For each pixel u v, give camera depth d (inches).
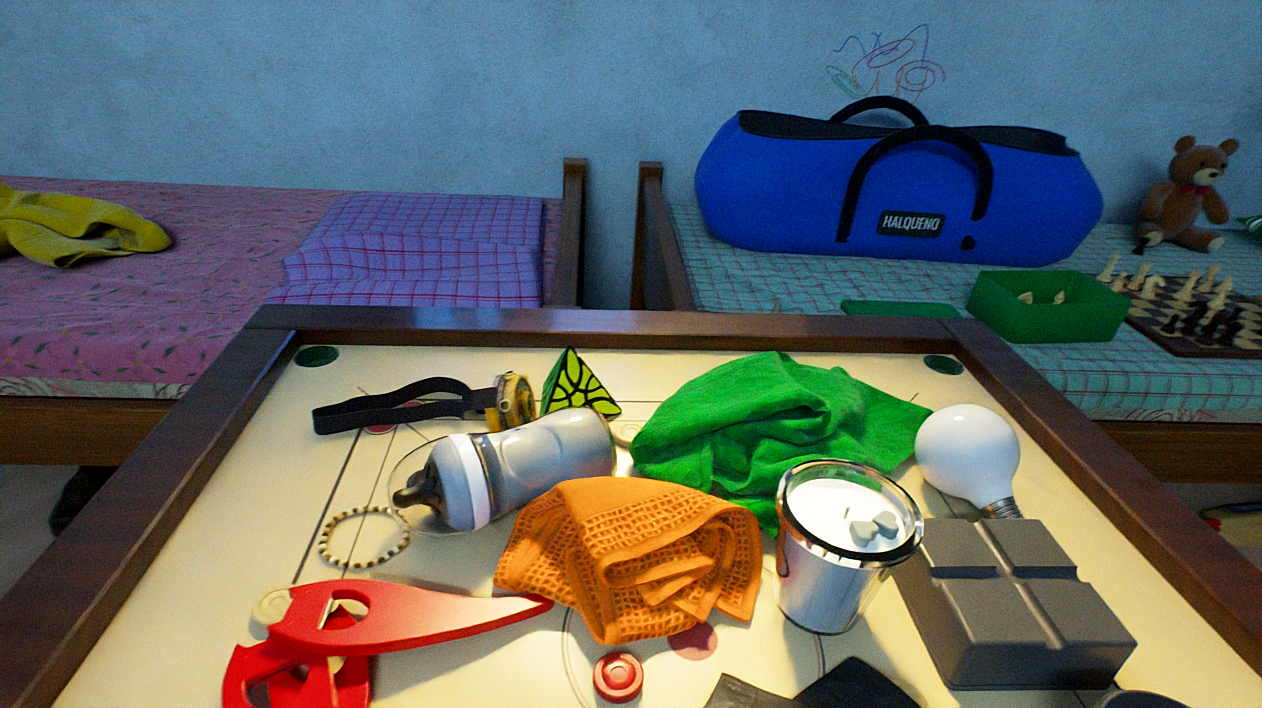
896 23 56.23
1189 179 56.25
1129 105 60.88
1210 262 56.20
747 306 43.84
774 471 19.65
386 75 56.92
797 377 25.04
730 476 21.15
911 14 55.88
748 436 21.49
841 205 49.67
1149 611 18.16
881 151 47.38
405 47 55.73
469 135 60.04
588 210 64.50
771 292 45.55
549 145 60.85
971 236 50.70
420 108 58.54
